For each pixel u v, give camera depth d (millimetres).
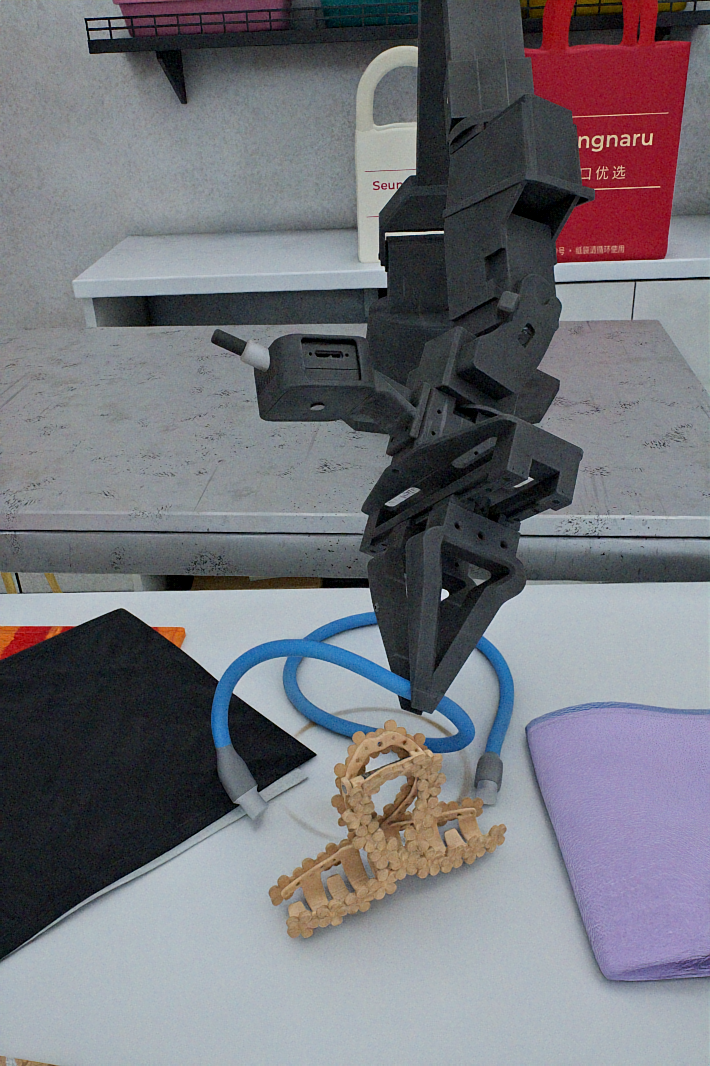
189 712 521
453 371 446
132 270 1550
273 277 1491
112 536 682
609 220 1434
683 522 628
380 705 526
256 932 396
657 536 637
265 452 753
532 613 601
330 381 414
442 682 414
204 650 580
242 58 1676
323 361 418
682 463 701
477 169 487
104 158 1765
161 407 856
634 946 367
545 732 479
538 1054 344
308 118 1719
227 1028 358
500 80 499
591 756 454
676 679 535
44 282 1881
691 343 1522
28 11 1652
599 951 373
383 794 464
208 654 576
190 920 403
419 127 710
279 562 678
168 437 791
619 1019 355
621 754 452
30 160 1771
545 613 600
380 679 413
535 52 1328
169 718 516
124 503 681
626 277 1471
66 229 1830
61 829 444
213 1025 360
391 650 433
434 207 749
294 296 1867
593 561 652
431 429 440
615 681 536
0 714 523
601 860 401
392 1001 365
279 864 428
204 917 404
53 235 1836
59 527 680
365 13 1468
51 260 1860
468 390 450
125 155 1761
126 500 686
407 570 421
